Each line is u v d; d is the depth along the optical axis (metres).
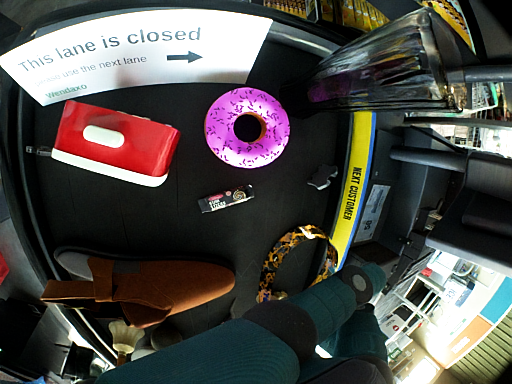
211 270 0.243
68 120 0.102
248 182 0.252
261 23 0.113
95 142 0.115
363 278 0.054
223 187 0.245
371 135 0.230
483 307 1.803
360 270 0.057
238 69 0.178
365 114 0.227
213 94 0.202
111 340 0.286
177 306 0.189
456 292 2.616
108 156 0.121
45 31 0.085
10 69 0.064
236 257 0.288
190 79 0.184
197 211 0.246
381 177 0.316
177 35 0.117
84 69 0.120
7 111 0.107
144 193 0.219
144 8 0.121
